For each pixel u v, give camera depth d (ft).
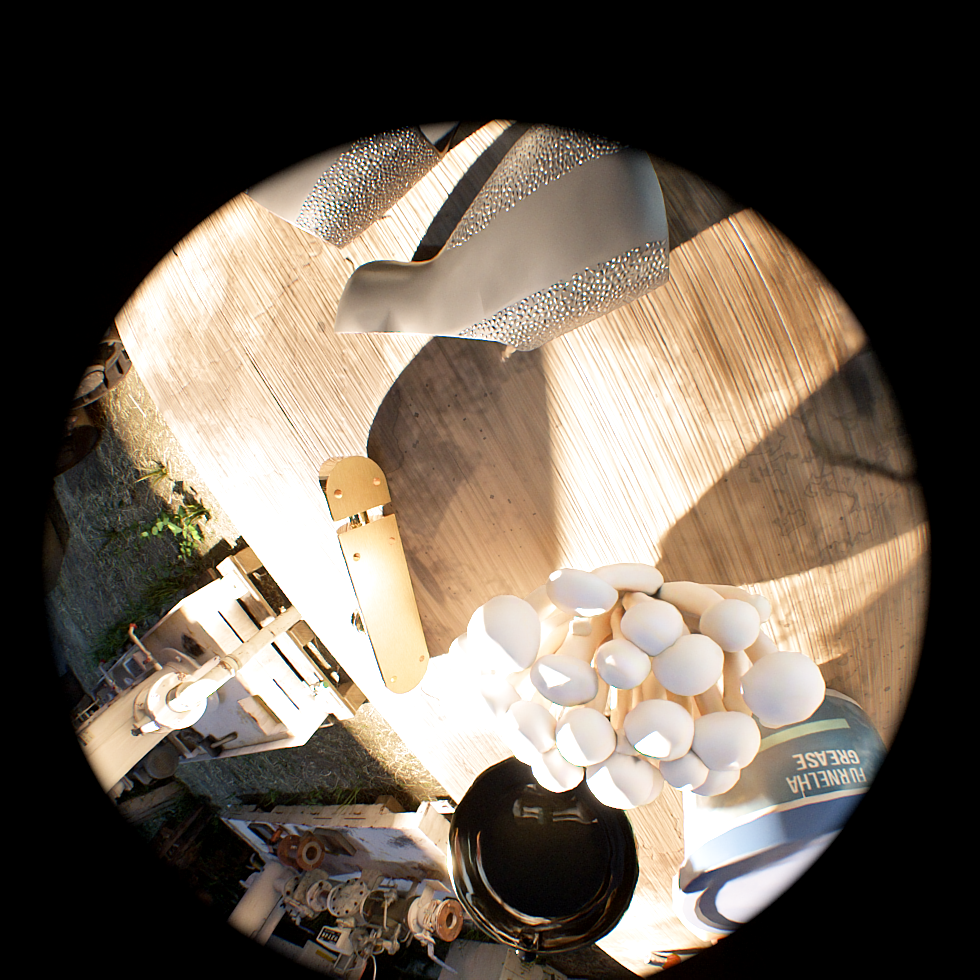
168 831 10.200
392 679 0.691
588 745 0.341
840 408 0.388
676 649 0.333
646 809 0.772
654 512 0.508
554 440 0.505
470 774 0.883
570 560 0.573
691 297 0.390
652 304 0.405
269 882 7.779
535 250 0.311
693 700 0.455
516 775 0.477
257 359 0.574
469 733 0.816
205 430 0.666
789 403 0.405
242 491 0.703
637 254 0.299
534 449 0.517
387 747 5.851
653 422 0.461
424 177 0.403
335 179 0.327
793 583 0.491
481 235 0.320
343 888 6.559
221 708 5.335
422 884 6.623
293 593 0.783
